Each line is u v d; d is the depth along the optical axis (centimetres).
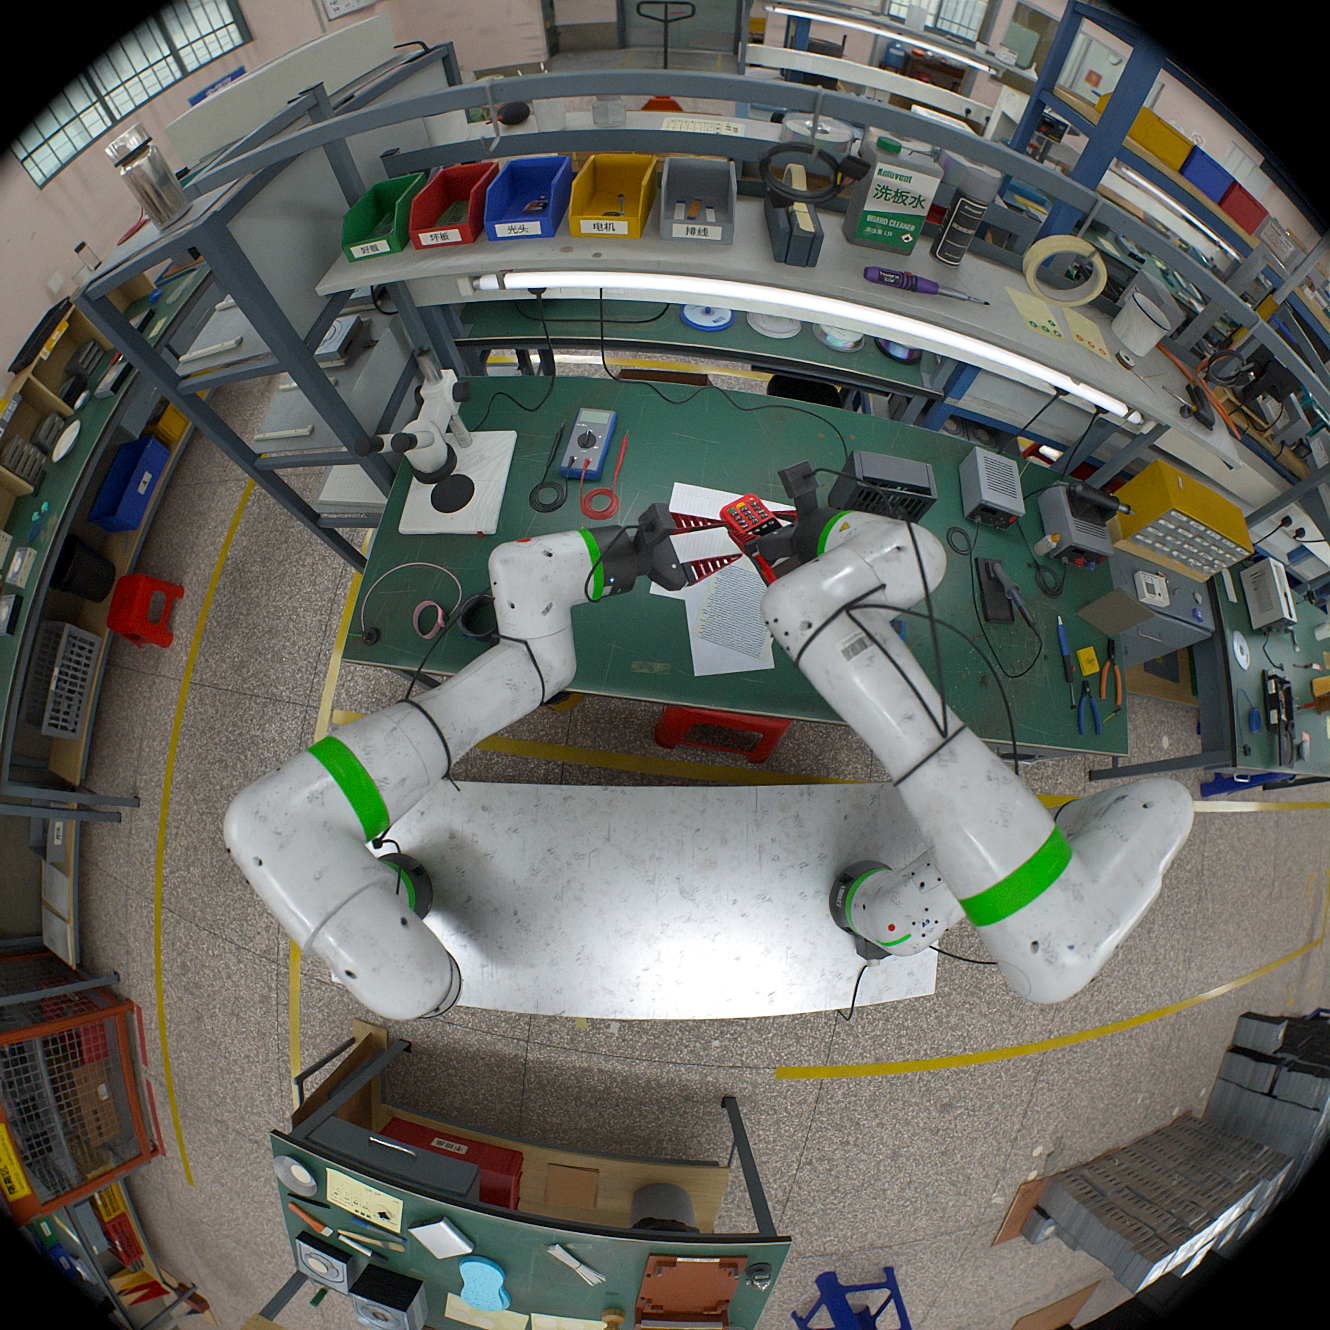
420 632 99.2
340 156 49.0
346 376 105.4
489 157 63.5
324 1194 70.1
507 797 100.5
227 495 197.3
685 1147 137.3
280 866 39.8
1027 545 101.2
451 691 62.3
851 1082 140.9
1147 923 145.2
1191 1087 118.4
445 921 95.2
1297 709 85.4
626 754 168.0
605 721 170.6
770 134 62.5
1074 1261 96.7
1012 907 36.6
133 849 161.0
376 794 49.9
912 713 45.6
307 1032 146.4
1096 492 85.5
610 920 95.1
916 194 46.2
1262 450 70.9
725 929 94.2
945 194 57.2
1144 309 50.6
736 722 125.5
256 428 206.0
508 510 104.7
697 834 98.4
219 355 70.3
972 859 39.7
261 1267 108.7
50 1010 117.1
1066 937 33.2
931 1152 130.6
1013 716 93.1
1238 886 142.9
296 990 150.1
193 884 158.4
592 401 110.7
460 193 60.6
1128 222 23.8
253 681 176.3
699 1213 115.6
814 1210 127.4
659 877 96.7
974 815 40.1
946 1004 145.6
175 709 174.6
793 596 52.3
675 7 296.7
